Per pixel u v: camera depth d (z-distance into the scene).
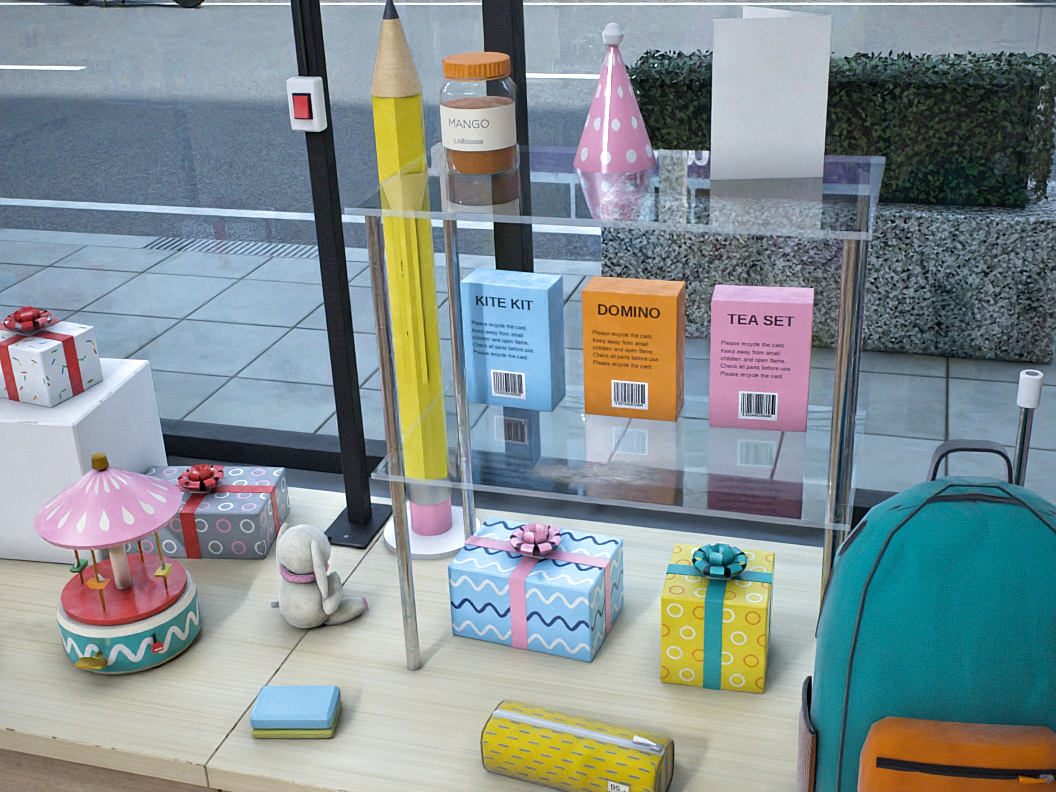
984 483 1.265
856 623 1.264
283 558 1.740
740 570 1.600
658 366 1.620
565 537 1.767
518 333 1.656
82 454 1.883
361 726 1.591
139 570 1.780
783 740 1.536
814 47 1.394
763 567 1.642
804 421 1.598
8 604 1.873
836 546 1.439
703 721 1.574
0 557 1.987
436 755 1.537
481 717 1.598
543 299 1.624
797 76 1.407
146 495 1.675
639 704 1.608
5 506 1.943
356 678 1.680
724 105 1.424
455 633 1.756
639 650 1.710
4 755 1.668
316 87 1.724
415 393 1.869
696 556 1.625
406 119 1.709
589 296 1.608
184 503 1.962
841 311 1.326
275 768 1.528
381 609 1.823
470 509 1.853
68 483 1.901
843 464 1.397
